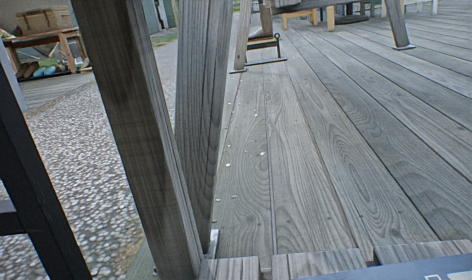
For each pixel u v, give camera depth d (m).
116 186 0.949
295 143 1.024
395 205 0.672
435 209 0.641
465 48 1.834
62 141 1.419
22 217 0.442
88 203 0.883
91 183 0.993
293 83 1.699
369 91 1.384
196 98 0.494
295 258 0.336
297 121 1.195
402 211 0.652
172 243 0.316
